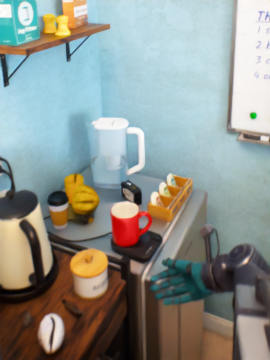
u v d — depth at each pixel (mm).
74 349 791
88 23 1403
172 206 1208
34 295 914
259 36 1290
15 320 863
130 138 1670
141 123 1622
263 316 551
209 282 757
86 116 1582
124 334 1022
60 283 960
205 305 1747
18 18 1027
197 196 1338
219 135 1475
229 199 1535
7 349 797
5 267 897
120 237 1066
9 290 910
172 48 1460
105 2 1534
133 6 1484
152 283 991
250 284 632
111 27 1555
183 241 1135
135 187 1299
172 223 1221
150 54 1510
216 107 1448
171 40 1453
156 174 1662
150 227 1183
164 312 1030
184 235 1151
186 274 829
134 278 1015
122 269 955
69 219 1227
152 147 1631
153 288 868
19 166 1238
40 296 924
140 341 1079
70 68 1441
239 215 1535
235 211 1538
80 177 1340
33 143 1290
